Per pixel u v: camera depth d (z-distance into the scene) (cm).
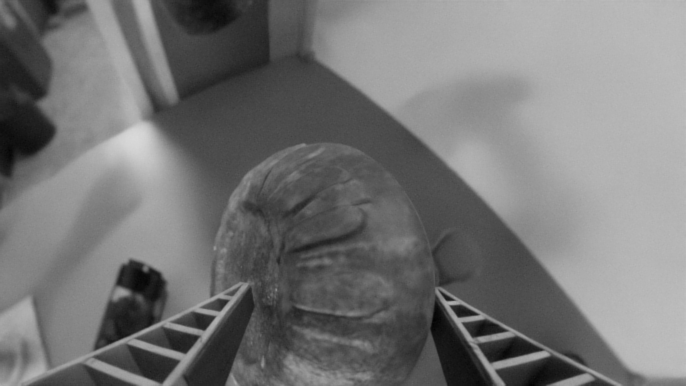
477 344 5.9
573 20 26.8
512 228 58.9
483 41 41.7
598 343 43.8
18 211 39.5
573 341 44.0
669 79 19.7
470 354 5.5
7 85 137.8
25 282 32.5
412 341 7.4
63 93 179.5
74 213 43.3
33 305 30.5
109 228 43.8
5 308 28.6
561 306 49.0
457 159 63.8
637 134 26.5
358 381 7.2
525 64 37.6
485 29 39.9
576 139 36.2
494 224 59.5
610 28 23.1
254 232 11.8
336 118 70.2
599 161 34.0
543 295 50.3
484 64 44.5
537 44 33.8
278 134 64.2
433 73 55.6
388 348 7.2
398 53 59.8
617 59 24.4
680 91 19.1
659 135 23.6
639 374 36.9
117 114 173.0
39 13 245.9
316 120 68.7
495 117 49.1
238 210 13.2
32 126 127.2
